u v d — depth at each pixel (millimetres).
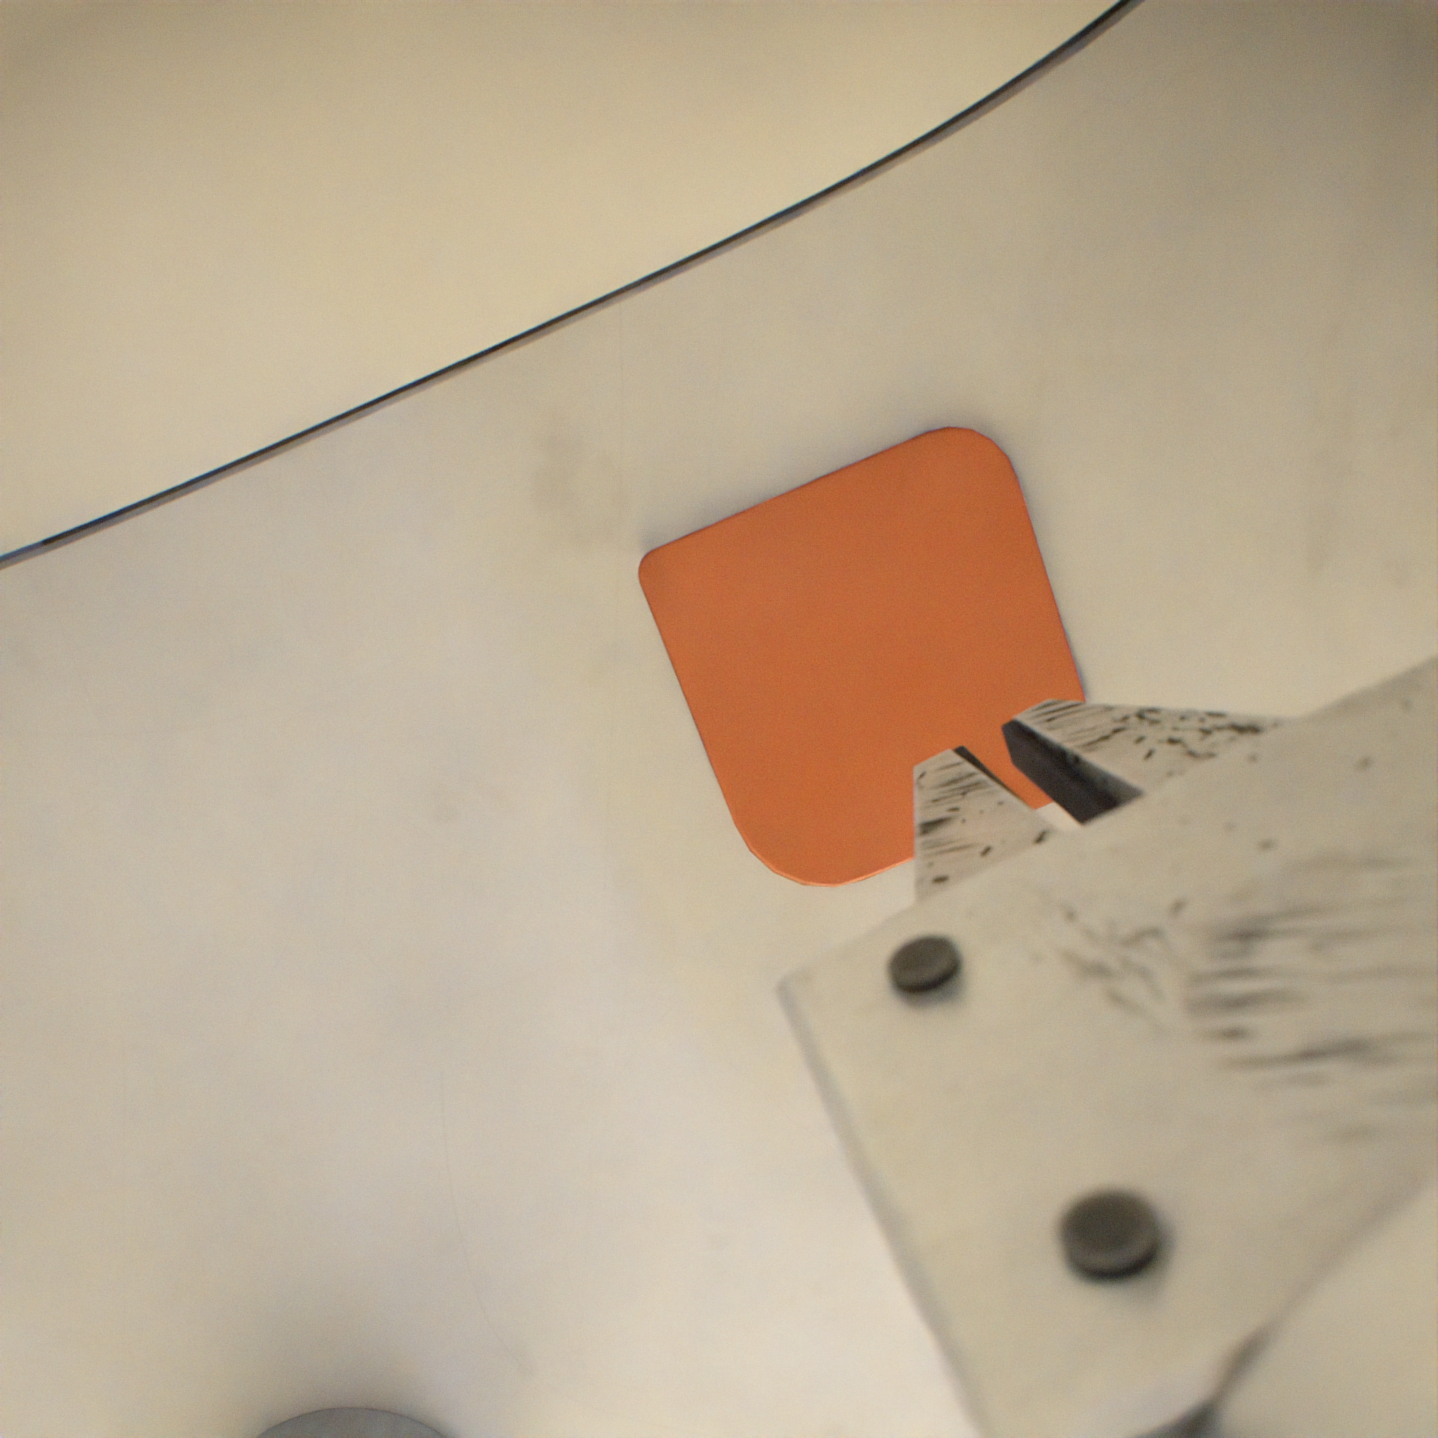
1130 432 193
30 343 139
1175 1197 68
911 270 186
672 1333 232
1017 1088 80
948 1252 72
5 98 111
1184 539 198
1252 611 201
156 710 198
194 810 203
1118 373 191
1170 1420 60
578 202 154
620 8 126
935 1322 70
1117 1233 66
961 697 200
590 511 193
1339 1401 52
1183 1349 61
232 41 112
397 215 140
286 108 119
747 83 147
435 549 193
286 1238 224
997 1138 77
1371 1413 51
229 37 111
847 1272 230
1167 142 184
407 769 202
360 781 202
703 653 196
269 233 135
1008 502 192
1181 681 204
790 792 203
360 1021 213
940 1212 74
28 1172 218
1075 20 176
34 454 163
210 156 121
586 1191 224
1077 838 99
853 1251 229
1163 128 183
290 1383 232
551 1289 229
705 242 181
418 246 148
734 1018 216
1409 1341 50
